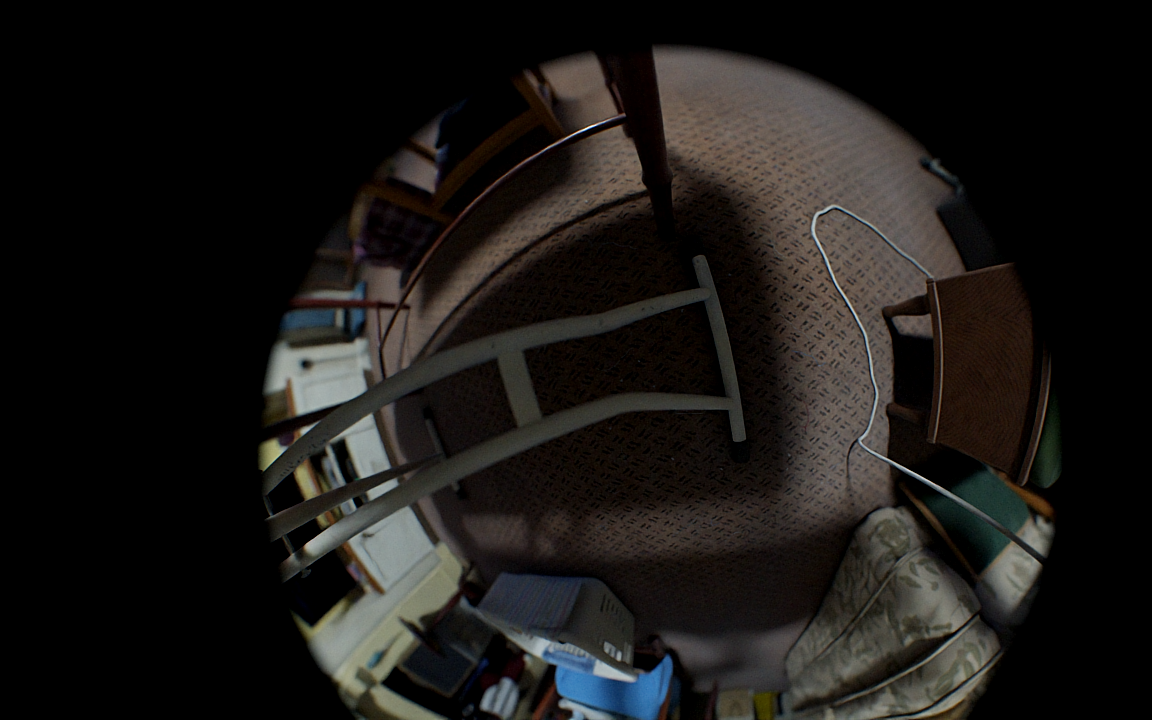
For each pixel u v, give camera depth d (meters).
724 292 0.275
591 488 0.448
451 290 0.299
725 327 0.279
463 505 0.589
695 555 0.484
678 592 0.556
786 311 0.269
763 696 1.418
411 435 0.523
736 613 0.582
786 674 1.005
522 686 0.824
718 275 0.265
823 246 0.202
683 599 0.570
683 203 0.214
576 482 0.448
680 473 0.405
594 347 0.337
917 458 0.302
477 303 0.314
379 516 0.073
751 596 0.534
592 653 0.351
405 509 0.618
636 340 0.325
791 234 0.207
